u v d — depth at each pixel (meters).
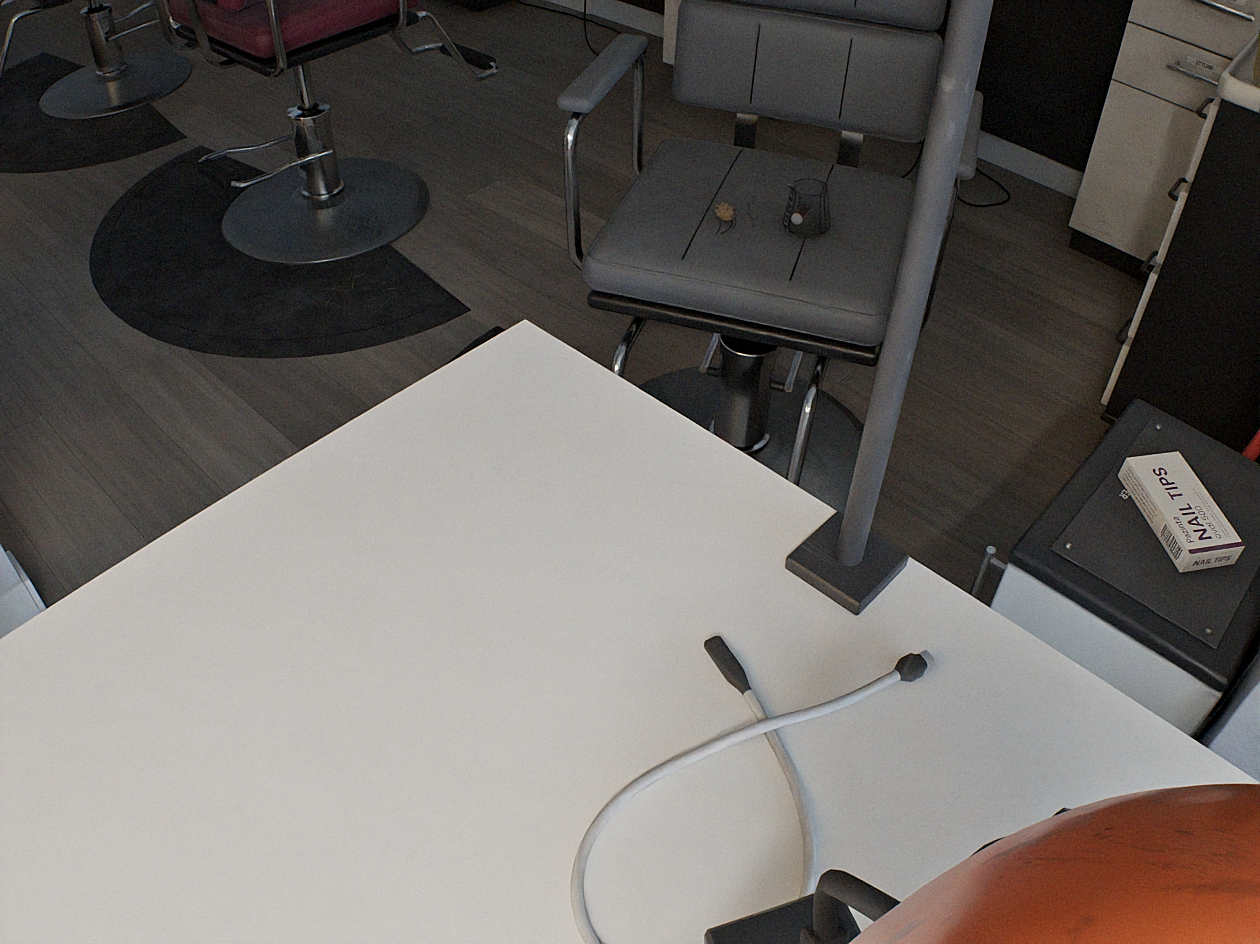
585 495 0.721
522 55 3.519
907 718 0.594
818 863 0.530
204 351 2.284
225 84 3.384
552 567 0.674
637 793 0.556
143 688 0.598
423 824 0.543
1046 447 2.094
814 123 1.754
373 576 0.665
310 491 0.719
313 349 2.283
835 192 1.683
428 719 0.590
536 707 0.598
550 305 2.415
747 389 1.864
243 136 3.077
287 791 0.554
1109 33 2.505
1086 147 2.733
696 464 0.744
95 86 3.325
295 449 2.055
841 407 2.146
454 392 0.798
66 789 0.546
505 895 0.515
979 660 0.624
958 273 2.555
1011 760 0.574
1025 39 2.686
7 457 2.031
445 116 3.154
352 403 2.158
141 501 1.945
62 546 1.857
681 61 1.756
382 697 0.600
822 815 0.550
